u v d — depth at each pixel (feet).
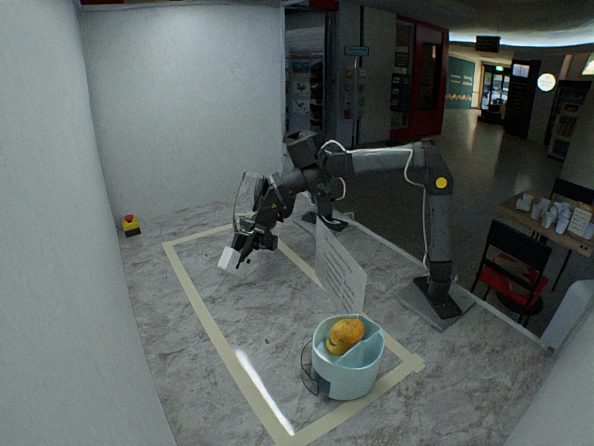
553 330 3.436
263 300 3.018
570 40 20.044
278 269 3.459
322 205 2.725
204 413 1.944
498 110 33.083
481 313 2.741
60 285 0.677
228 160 4.910
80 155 1.718
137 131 3.948
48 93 0.940
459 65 39.586
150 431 1.106
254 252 3.754
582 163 8.556
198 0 3.509
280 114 5.058
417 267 3.453
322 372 1.993
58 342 0.526
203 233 4.150
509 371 2.107
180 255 3.689
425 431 1.776
